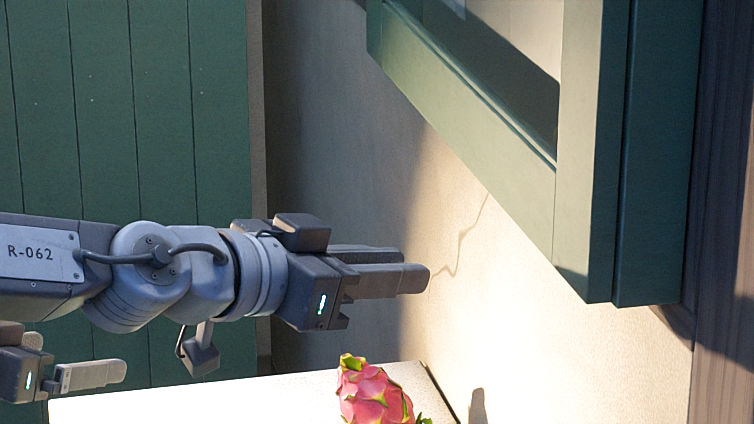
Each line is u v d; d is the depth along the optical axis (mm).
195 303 1089
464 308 1701
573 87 1080
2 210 2493
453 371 1772
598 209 1067
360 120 2163
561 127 1112
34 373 1495
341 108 2290
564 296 1366
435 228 1798
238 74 2503
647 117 1045
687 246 1093
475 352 1672
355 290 1187
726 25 1000
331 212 2441
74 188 2508
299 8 2571
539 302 1437
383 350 2141
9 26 2389
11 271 988
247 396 1812
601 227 1072
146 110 2489
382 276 1200
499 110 1270
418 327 1924
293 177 2781
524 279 1477
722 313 1043
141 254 1050
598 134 1046
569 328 1360
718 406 1062
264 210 3149
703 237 1071
